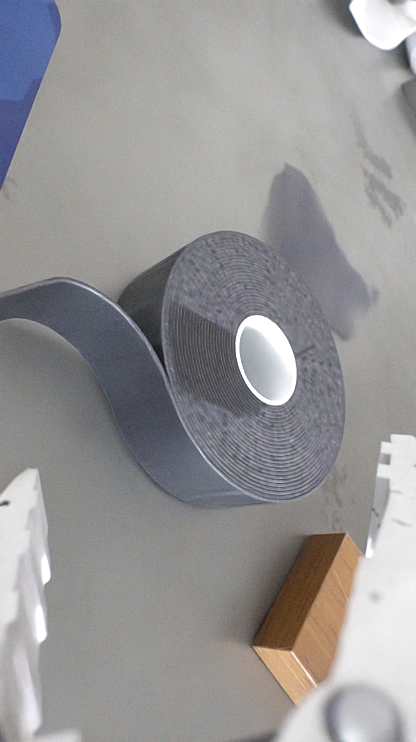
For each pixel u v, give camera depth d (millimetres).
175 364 134
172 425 134
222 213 208
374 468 236
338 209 277
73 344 143
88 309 129
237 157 225
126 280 166
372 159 326
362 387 247
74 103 170
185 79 215
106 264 162
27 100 154
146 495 151
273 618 166
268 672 164
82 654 126
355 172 304
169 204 189
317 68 306
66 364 144
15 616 65
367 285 277
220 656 154
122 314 127
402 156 364
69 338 142
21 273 142
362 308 267
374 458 238
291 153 258
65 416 140
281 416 159
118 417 146
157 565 147
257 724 156
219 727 147
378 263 293
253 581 170
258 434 150
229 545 167
